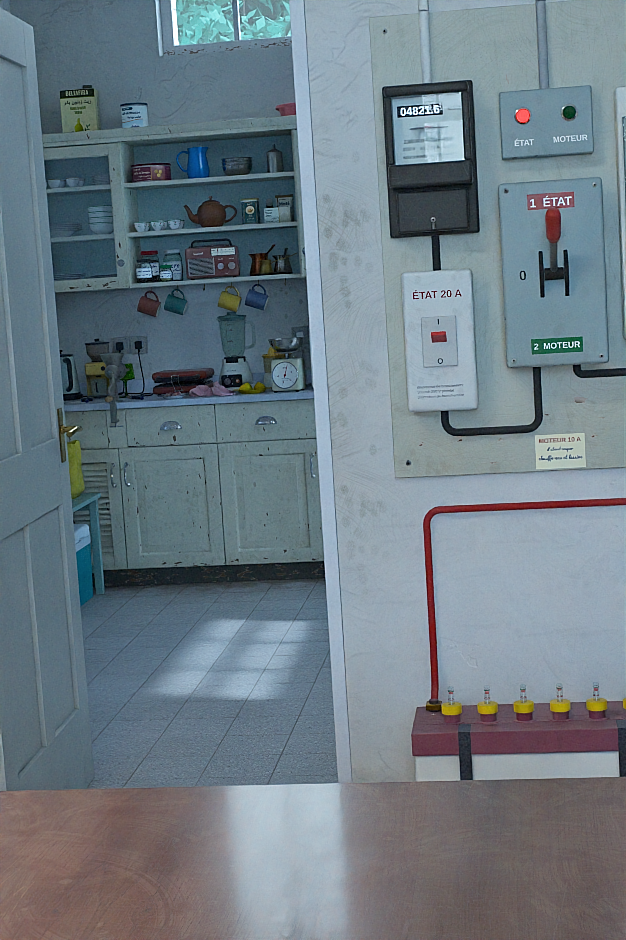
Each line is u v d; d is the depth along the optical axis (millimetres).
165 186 7594
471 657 3339
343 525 3335
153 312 7568
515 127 3130
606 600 3290
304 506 7346
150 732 5038
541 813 1842
